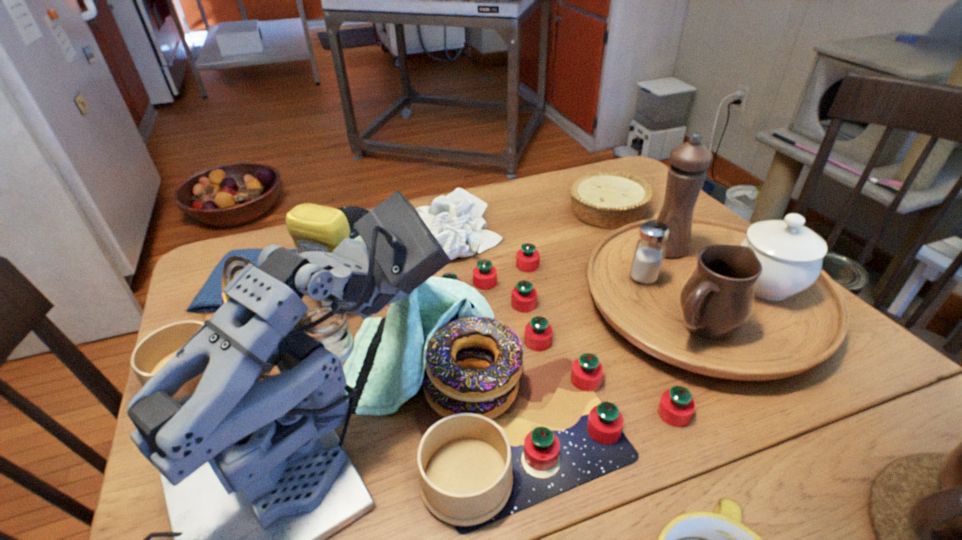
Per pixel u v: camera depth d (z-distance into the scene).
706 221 0.759
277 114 3.264
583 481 0.477
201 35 4.770
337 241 0.588
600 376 0.550
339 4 2.212
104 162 1.764
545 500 0.465
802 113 1.576
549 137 2.890
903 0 1.596
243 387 0.354
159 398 0.351
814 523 0.444
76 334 1.648
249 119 3.207
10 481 1.310
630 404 0.546
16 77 1.363
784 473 0.481
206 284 0.712
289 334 0.406
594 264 0.690
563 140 2.854
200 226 2.238
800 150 1.519
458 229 0.751
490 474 0.472
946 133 0.915
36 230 1.428
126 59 2.985
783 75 2.039
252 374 0.359
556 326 0.641
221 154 2.813
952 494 0.353
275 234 0.820
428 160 2.697
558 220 0.833
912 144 1.305
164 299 0.700
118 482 0.490
